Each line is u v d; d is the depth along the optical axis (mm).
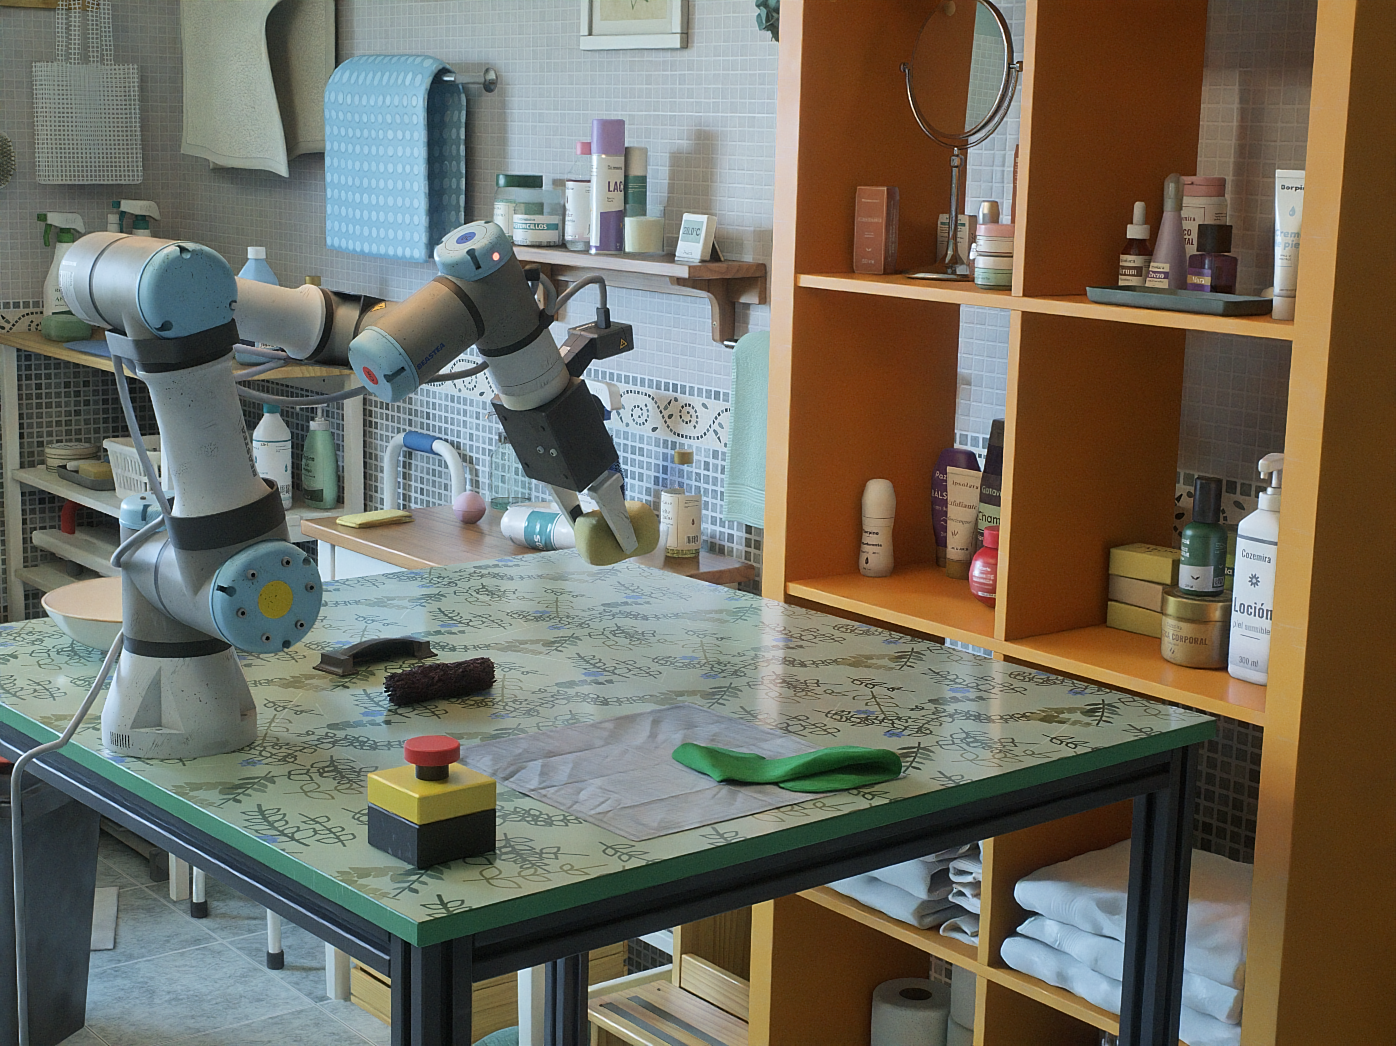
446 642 2199
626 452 3466
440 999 1467
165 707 1785
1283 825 2077
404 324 1740
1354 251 1986
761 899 1650
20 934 1776
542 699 1991
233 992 3607
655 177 3340
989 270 2366
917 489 2746
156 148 4619
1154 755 1946
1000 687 2074
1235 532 2335
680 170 3289
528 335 1807
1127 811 2530
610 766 1785
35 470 4486
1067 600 2406
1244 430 2506
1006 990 2447
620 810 1671
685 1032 3005
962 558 2667
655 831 1624
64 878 3329
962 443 2869
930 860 2513
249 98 4128
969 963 2444
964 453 2704
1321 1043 2157
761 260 3159
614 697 2004
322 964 3735
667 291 3316
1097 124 2315
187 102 4356
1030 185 2267
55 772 1886
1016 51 2730
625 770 1773
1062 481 2370
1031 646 2334
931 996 2802
